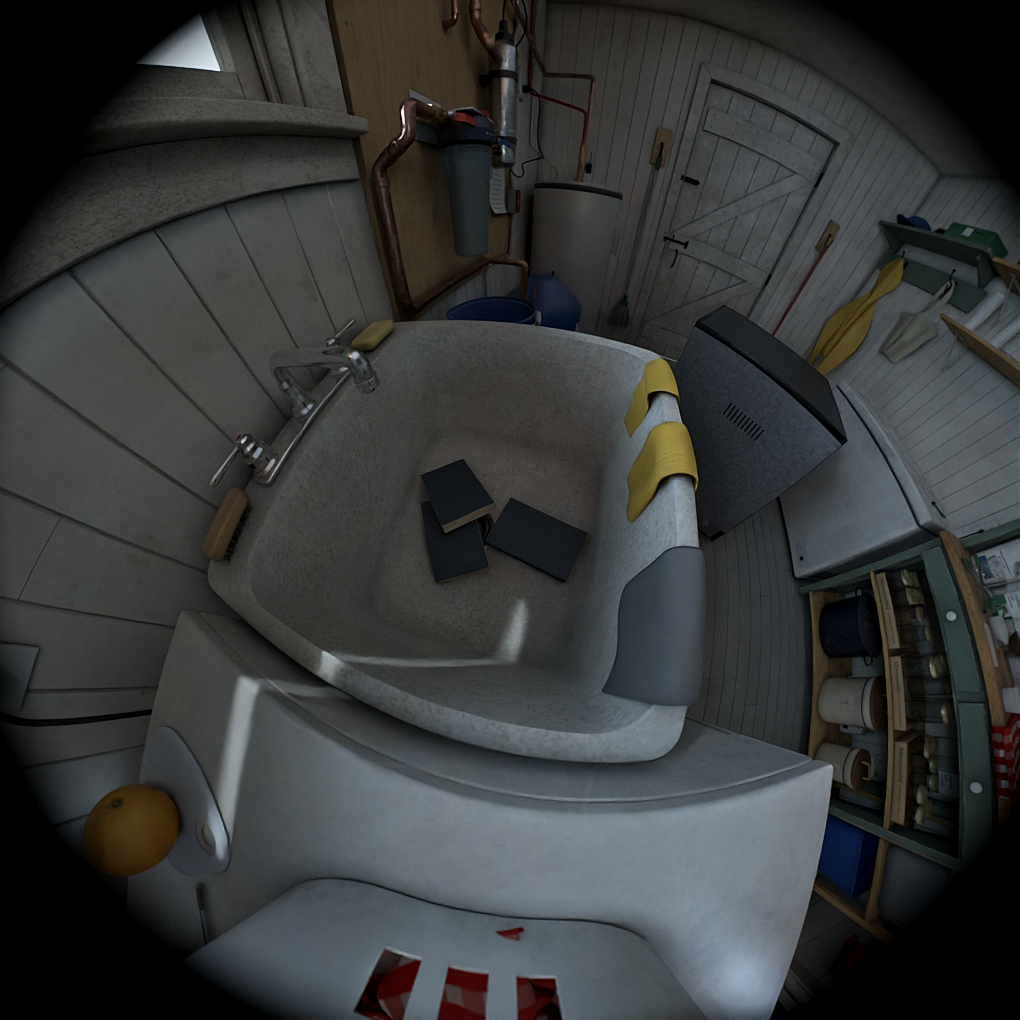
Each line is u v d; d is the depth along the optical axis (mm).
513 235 961
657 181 755
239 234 104
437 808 79
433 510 546
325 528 332
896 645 347
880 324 578
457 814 78
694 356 661
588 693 254
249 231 112
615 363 423
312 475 294
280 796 59
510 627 467
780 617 939
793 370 537
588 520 577
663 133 489
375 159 179
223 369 167
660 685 165
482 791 97
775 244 776
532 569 524
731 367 588
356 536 411
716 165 547
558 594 501
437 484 560
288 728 87
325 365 201
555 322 977
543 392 515
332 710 128
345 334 364
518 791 103
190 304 96
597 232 917
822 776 62
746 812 65
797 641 861
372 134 140
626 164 715
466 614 474
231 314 148
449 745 148
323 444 304
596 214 820
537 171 853
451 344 450
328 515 337
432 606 476
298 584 269
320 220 188
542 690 270
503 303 741
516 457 649
